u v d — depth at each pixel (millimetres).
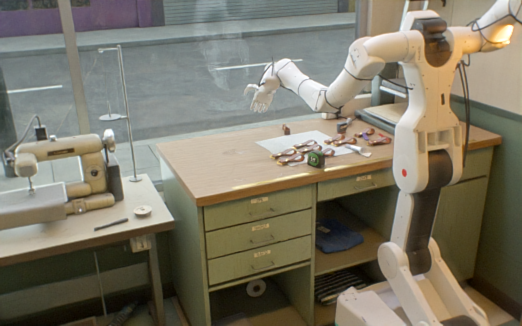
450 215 2483
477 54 2497
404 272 1984
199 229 1965
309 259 2258
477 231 2606
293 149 2233
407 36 1689
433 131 1803
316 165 2108
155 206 2133
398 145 1870
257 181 2002
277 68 2123
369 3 2692
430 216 1968
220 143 2417
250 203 2008
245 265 2103
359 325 2050
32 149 1985
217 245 2014
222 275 2073
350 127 2593
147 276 2395
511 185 2446
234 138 2479
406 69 1789
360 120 2698
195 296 2244
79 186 2081
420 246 2031
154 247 2272
